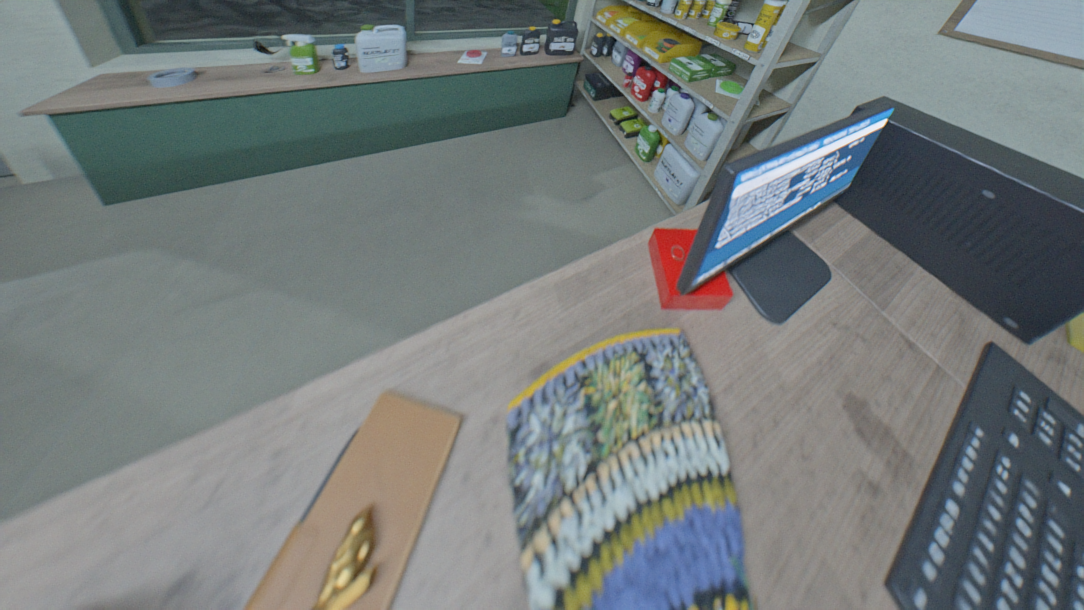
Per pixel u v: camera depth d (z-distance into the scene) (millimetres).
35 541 260
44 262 961
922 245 605
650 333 437
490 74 1651
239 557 264
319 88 1296
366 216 1235
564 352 420
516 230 1260
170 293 928
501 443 340
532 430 340
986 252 534
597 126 2018
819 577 289
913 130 624
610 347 414
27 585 243
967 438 378
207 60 1277
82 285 920
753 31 930
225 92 1130
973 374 452
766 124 1215
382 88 1418
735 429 372
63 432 678
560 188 1494
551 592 256
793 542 305
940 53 792
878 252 634
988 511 328
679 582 268
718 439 348
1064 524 328
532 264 1142
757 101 1096
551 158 1682
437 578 266
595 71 2338
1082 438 395
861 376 436
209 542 268
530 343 424
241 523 278
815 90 1057
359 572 255
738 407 391
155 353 808
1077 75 620
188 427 705
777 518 317
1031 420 405
